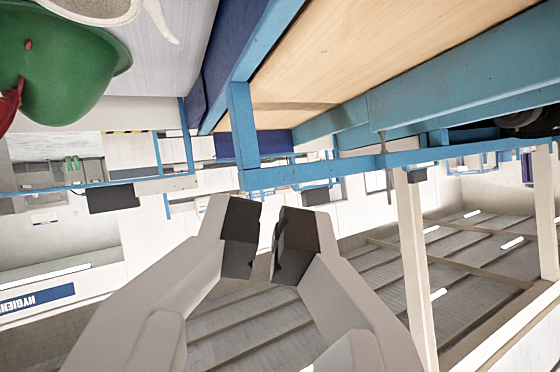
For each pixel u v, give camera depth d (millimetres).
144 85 619
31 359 6342
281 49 314
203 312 7477
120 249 6633
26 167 6018
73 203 6689
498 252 9265
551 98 480
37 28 351
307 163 463
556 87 472
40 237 6393
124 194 723
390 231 12529
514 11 308
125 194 724
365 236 11718
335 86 488
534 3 298
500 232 10508
